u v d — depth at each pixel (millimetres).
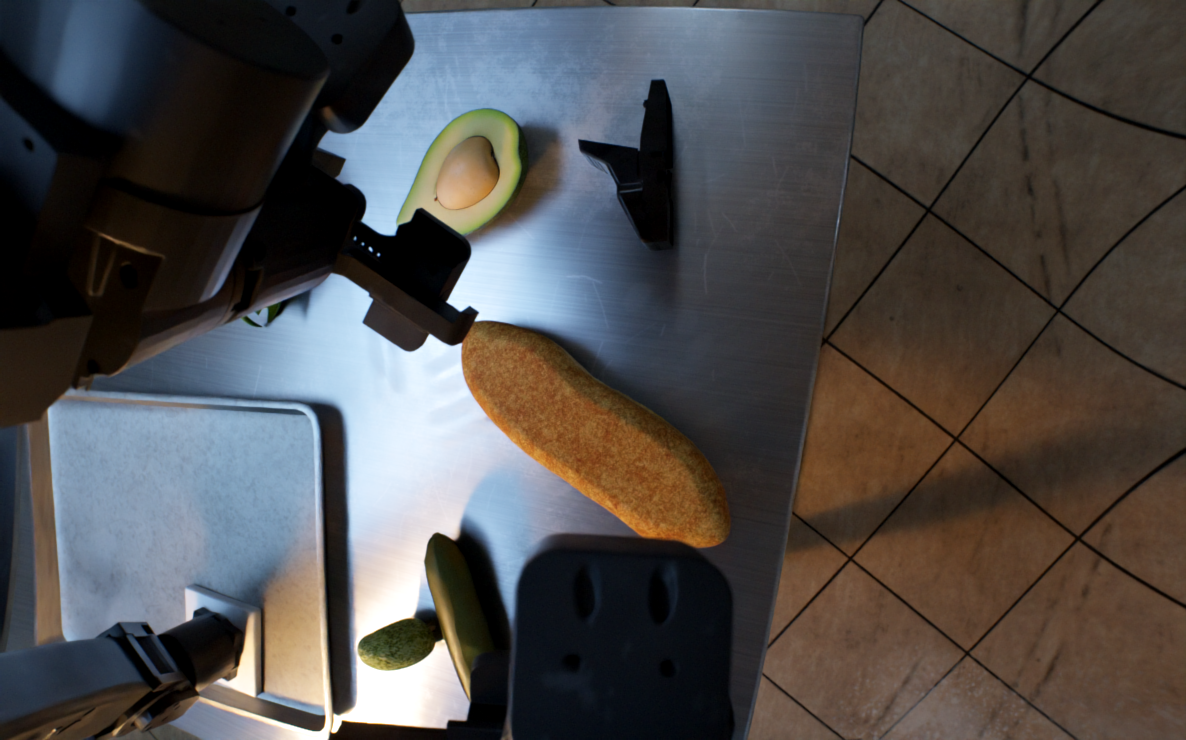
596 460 421
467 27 481
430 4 1434
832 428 1250
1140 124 1063
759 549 446
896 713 1247
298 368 549
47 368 146
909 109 1163
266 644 581
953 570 1200
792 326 429
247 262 211
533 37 467
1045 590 1149
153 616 627
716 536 403
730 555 452
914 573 1223
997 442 1162
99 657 415
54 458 657
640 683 135
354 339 530
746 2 1234
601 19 451
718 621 136
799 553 1285
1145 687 1121
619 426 418
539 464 490
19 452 1637
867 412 1229
